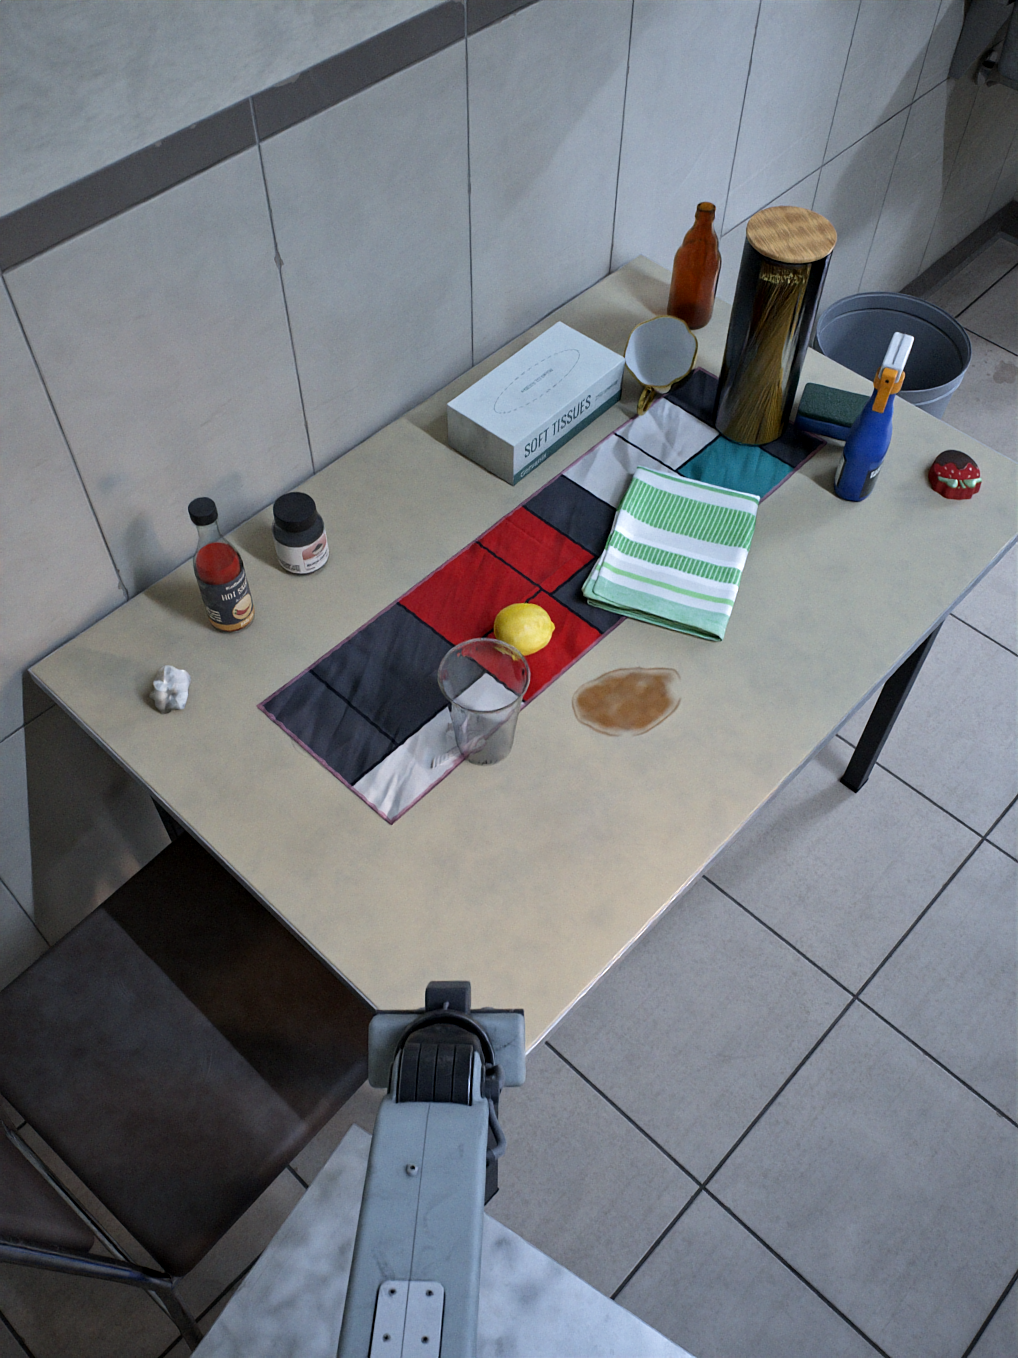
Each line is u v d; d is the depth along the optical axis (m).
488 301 1.679
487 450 1.568
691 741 1.355
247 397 1.434
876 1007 1.956
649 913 1.234
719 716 1.375
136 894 1.547
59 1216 1.116
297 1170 1.801
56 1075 1.414
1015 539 1.545
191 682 1.394
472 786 1.318
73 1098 1.399
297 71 1.217
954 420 2.760
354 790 1.313
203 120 1.169
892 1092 1.877
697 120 1.806
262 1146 1.370
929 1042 1.924
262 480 1.541
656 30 1.609
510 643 1.381
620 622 1.451
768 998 1.963
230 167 1.224
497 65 1.424
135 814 1.761
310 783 1.318
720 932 2.028
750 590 1.484
